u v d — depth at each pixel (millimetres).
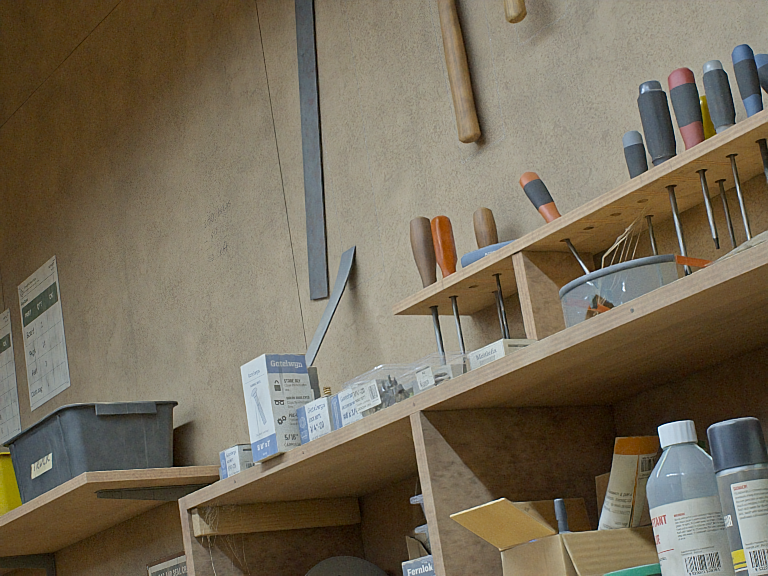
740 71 1710
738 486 1462
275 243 2692
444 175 2306
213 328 2866
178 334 2976
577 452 1948
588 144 2055
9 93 3667
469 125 2215
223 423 2833
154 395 3054
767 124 1651
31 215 3555
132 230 3138
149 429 2846
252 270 2754
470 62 2258
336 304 2449
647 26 1969
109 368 3218
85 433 2782
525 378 1754
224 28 2842
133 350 3130
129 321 3145
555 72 2109
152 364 3062
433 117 2329
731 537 1465
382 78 2437
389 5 2423
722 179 1823
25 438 2941
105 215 3240
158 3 3054
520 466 1896
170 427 2870
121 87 3184
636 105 1983
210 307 2875
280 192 2680
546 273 1979
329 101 2558
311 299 2587
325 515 2406
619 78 2009
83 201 3328
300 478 2191
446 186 2302
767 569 1441
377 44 2449
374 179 2452
